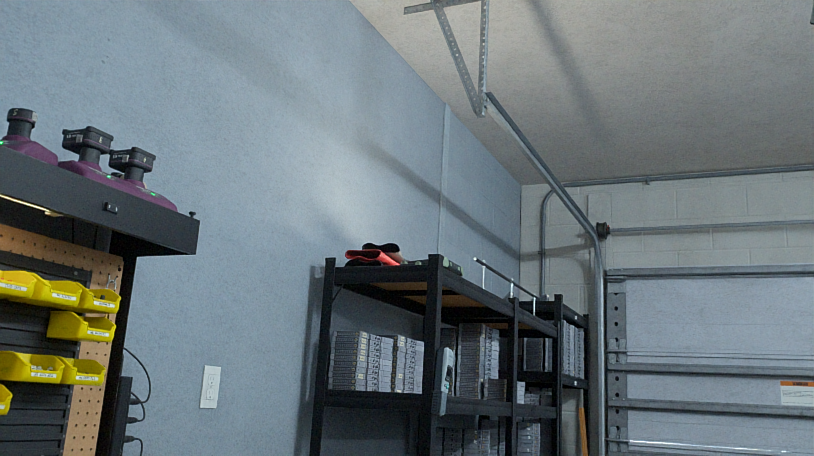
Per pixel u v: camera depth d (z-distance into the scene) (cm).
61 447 152.5
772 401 416.7
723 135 406.3
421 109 355.4
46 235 158.9
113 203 144.3
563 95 367.5
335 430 266.8
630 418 445.2
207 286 206.2
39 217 157.5
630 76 343.0
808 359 413.3
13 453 142.5
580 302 479.5
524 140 311.6
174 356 192.9
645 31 302.7
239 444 215.9
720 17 289.1
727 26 295.3
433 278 235.0
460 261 395.8
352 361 245.4
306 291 253.3
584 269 483.6
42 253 151.7
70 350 155.7
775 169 447.8
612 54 323.3
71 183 135.3
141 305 183.1
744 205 453.0
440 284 235.8
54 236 160.8
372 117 306.3
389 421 307.5
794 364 416.6
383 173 313.4
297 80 254.3
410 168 340.0
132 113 183.4
